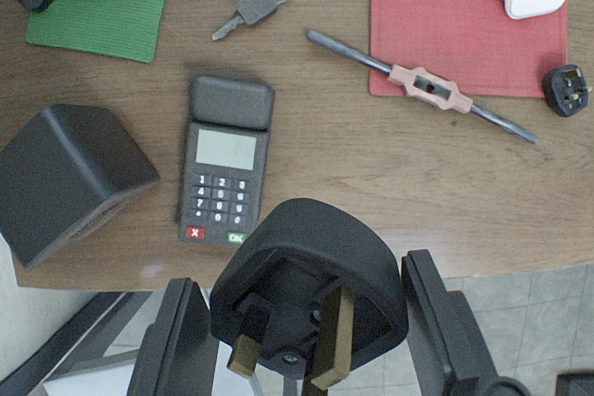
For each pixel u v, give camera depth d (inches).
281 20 14.78
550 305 60.98
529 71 15.20
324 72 15.13
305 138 15.51
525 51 15.06
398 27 14.80
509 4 14.01
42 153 10.66
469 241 16.41
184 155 15.48
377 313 3.78
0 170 10.68
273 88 14.80
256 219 14.76
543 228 16.44
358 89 15.27
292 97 15.24
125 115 15.16
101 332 26.09
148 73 14.94
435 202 16.09
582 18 15.02
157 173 15.56
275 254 3.47
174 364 3.37
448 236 16.35
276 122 15.38
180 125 15.29
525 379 63.29
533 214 16.32
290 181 15.77
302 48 14.96
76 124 11.37
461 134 15.68
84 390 19.97
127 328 59.17
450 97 14.75
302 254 3.41
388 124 15.52
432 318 3.32
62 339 23.87
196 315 4.10
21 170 10.71
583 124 15.76
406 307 3.84
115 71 14.88
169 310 3.78
